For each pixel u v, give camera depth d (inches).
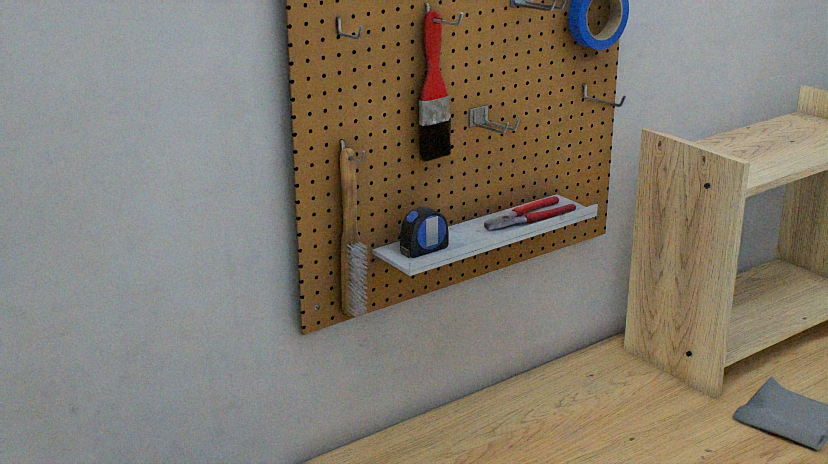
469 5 65.75
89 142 55.39
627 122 78.92
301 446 70.40
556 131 73.57
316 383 69.44
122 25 54.46
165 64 56.47
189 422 64.59
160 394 62.76
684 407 76.36
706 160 72.82
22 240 54.96
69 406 59.54
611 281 83.65
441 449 71.88
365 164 64.96
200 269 61.67
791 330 80.77
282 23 59.73
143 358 61.33
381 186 66.21
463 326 75.67
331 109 62.28
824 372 80.56
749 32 83.87
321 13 59.87
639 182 78.23
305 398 69.30
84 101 54.55
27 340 56.85
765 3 83.89
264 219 63.13
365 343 70.81
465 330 75.91
